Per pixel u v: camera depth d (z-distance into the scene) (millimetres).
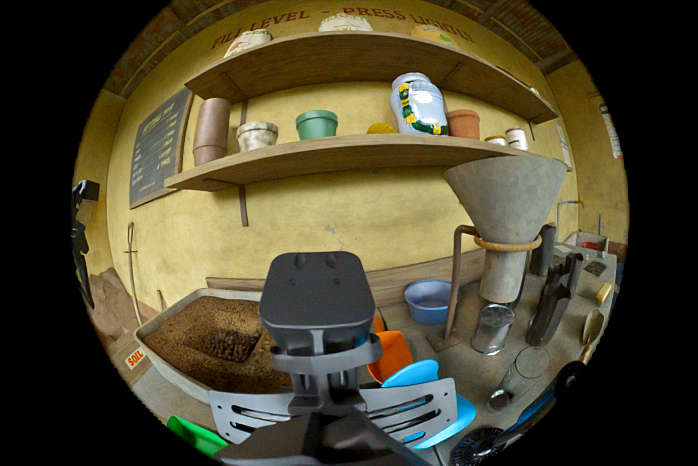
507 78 337
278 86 493
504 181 125
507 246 146
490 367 184
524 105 463
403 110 404
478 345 252
